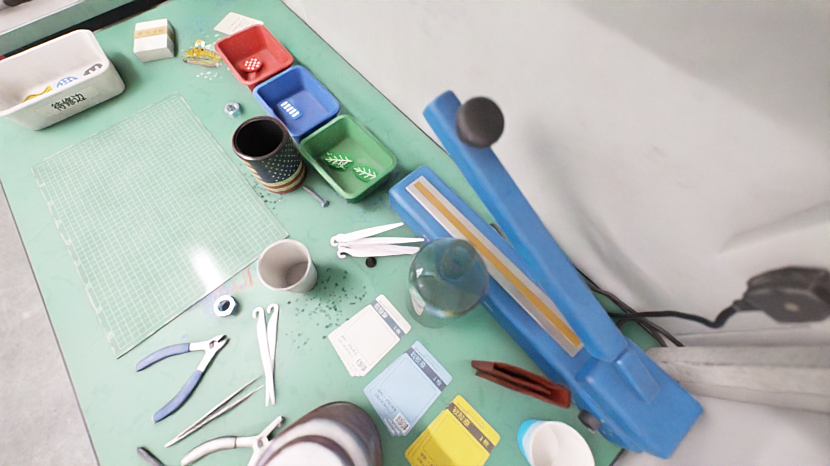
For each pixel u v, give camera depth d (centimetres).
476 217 45.8
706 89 24.2
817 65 19.5
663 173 30.4
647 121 28.7
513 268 42.0
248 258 50.8
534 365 43.6
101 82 62.9
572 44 29.7
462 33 39.2
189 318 47.5
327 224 53.2
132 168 58.7
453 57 42.9
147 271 50.4
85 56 69.1
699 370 35.5
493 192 30.1
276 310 47.2
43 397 111.7
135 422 42.3
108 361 45.5
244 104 64.9
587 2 26.8
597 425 36.7
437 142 60.0
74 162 59.5
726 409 40.9
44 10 70.6
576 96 32.4
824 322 24.7
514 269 42.0
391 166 51.8
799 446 31.8
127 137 61.7
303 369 44.2
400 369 43.6
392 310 46.9
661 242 35.2
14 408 110.6
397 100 62.6
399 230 52.4
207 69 69.3
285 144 47.4
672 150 28.6
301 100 64.8
